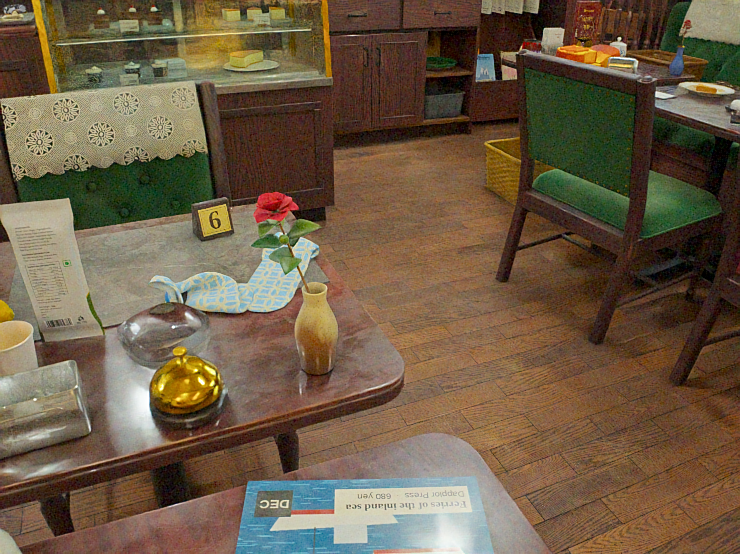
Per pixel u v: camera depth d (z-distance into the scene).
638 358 1.763
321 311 0.647
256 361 0.703
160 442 0.586
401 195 2.876
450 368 1.716
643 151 1.522
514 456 1.421
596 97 1.578
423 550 0.477
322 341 0.654
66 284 0.682
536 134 1.853
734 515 1.264
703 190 1.877
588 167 1.721
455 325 1.909
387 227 2.553
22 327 0.664
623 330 1.892
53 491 0.554
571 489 1.333
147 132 1.257
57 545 0.480
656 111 1.875
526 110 1.849
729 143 1.965
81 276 0.689
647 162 1.551
